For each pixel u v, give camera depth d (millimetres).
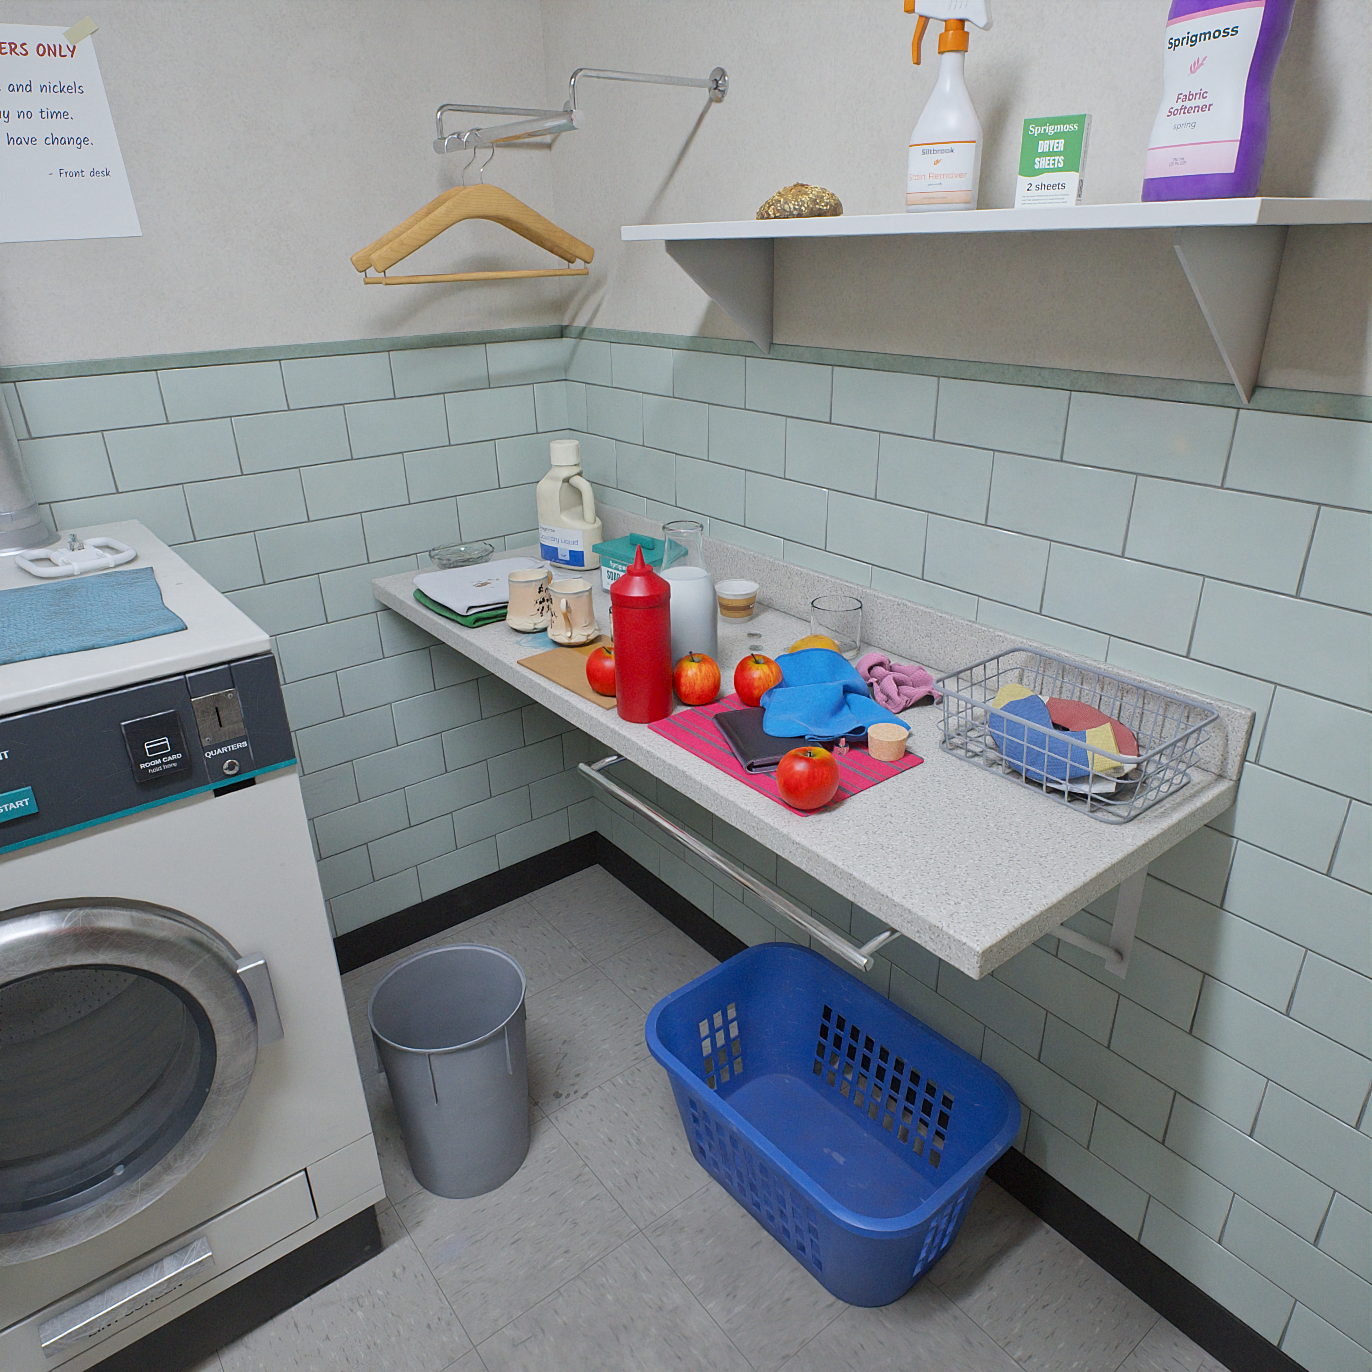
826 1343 1472
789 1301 1531
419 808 2232
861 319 1451
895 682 1392
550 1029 2073
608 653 1414
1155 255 1101
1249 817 1184
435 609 1760
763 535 1745
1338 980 1152
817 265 1489
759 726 1280
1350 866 1107
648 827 2357
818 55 1386
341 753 2072
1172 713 1212
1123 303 1143
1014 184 1209
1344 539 1025
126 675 1072
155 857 1155
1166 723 1222
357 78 1699
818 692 1319
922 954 1710
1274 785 1150
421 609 1795
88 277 1555
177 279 1630
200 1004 1208
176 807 1152
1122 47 1071
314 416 1826
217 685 1133
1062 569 1294
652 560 1736
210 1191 1343
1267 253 983
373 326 1845
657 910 2427
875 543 1541
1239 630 1134
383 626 2041
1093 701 1295
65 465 1611
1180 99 917
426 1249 1623
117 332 1602
